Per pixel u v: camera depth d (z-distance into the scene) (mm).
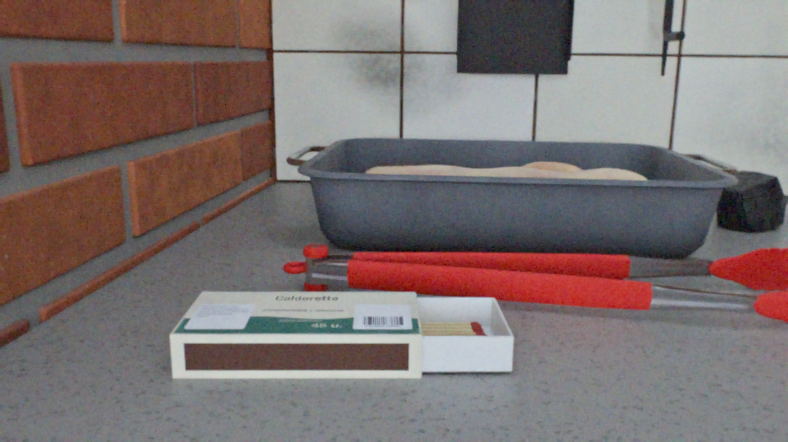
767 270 466
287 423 291
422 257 459
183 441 277
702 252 560
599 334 390
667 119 785
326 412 301
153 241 550
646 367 348
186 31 588
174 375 331
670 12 727
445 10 786
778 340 384
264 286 465
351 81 816
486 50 760
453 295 431
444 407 306
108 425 288
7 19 365
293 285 468
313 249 445
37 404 304
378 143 748
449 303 387
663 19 733
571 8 727
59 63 410
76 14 428
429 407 306
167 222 574
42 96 394
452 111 811
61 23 413
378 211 531
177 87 571
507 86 797
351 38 805
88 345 367
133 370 339
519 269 461
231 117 702
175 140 583
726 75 767
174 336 326
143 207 521
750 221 619
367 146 748
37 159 392
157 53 544
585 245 528
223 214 676
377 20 797
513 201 519
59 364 344
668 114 784
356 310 359
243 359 329
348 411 302
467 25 756
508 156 738
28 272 391
